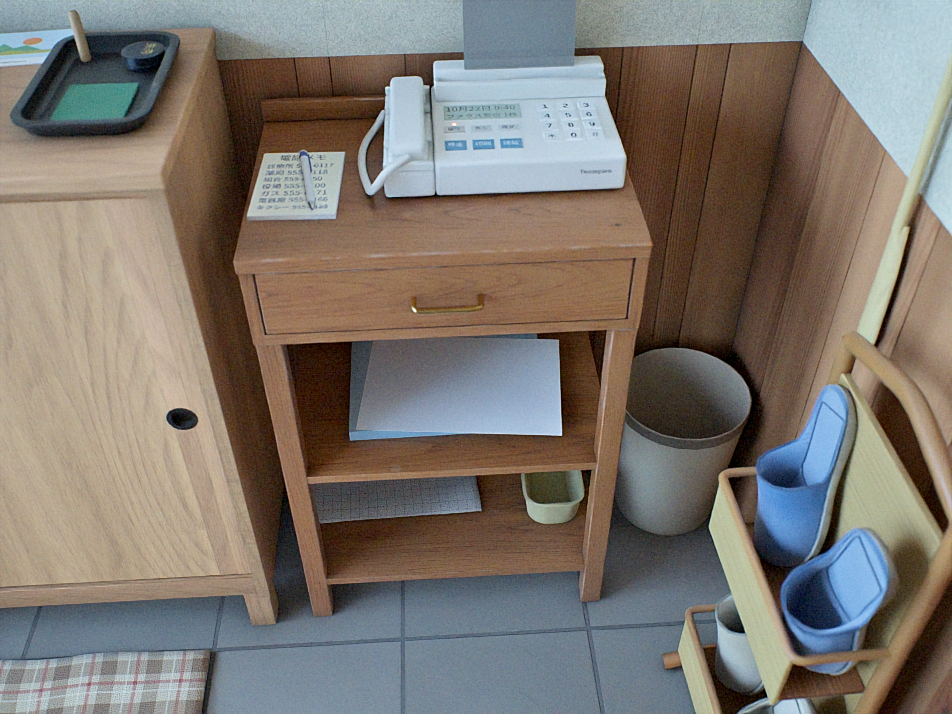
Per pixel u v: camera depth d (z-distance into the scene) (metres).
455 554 1.517
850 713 1.105
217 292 1.203
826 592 1.034
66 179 0.959
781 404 1.452
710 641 1.508
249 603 1.494
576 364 1.494
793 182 1.364
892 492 0.971
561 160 1.135
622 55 1.310
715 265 1.558
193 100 1.108
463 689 1.450
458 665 1.480
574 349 1.521
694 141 1.402
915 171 0.978
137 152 0.992
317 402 1.434
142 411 1.200
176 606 1.564
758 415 1.559
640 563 1.621
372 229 1.112
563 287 1.124
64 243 1.027
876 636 1.027
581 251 1.086
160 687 1.445
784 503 1.089
